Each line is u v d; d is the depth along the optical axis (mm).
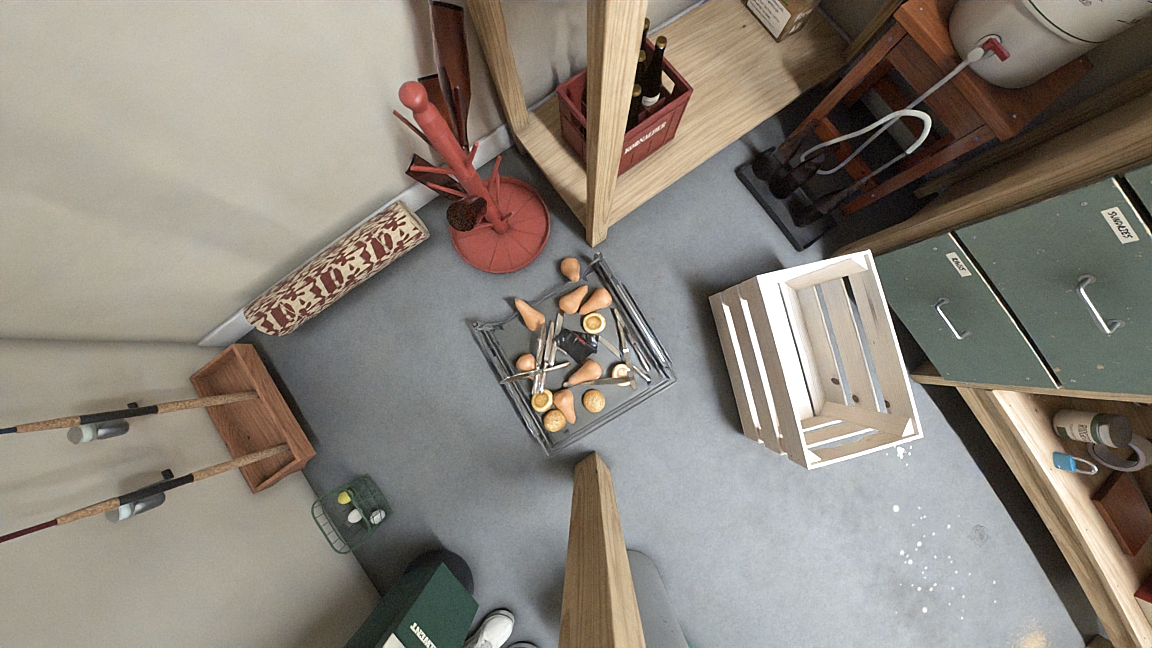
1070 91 589
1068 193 406
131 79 379
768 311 643
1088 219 401
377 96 614
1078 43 411
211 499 671
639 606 654
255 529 711
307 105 550
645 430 895
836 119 961
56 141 374
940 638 829
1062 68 525
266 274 814
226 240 664
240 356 781
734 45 876
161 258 602
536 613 859
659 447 891
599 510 556
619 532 560
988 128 550
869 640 835
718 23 882
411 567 814
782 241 932
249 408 807
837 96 751
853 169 835
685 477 883
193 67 412
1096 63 533
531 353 901
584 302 910
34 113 340
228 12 389
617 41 310
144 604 486
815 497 871
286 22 437
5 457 437
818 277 784
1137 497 645
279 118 539
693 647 839
